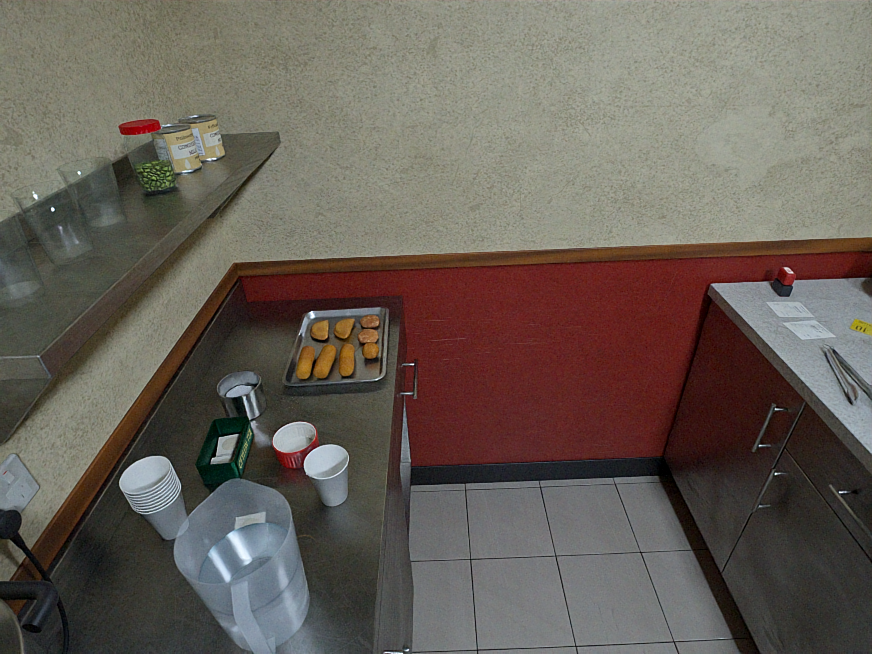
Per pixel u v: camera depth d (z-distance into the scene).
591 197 1.412
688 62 1.224
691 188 1.400
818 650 1.154
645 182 1.389
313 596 0.785
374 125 1.298
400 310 1.489
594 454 1.991
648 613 1.605
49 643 0.730
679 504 1.940
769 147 1.339
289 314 1.495
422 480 2.050
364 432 1.079
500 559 1.784
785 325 1.345
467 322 1.638
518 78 1.241
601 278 1.555
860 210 1.440
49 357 0.500
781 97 1.270
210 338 1.304
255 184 1.379
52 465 0.776
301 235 1.463
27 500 0.712
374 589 0.791
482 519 1.923
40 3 0.781
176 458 1.036
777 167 1.369
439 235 1.469
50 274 0.636
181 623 0.756
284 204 1.411
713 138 1.325
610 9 1.161
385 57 1.211
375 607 0.767
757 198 1.418
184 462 1.026
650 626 1.571
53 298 0.582
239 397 1.076
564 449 1.972
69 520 0.795
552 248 1.497
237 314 1.485
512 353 1.710
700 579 1.689
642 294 1.588
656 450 1.984
